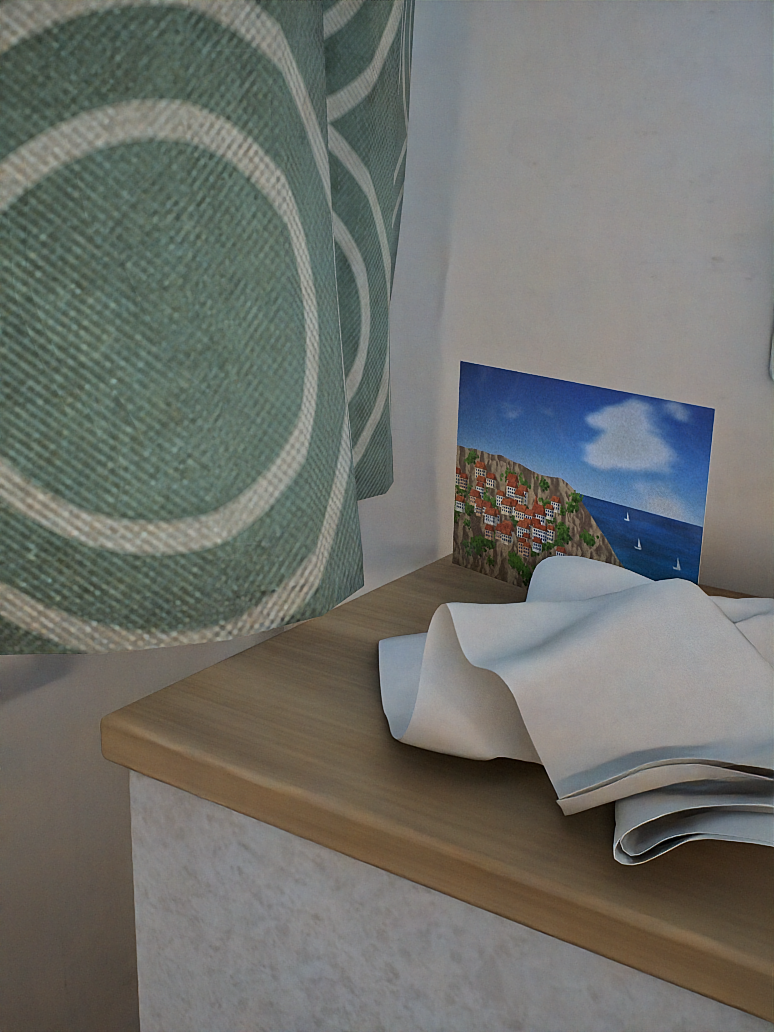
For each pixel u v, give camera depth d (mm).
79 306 156
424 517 869
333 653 621
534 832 459
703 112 697
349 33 264
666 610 457
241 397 165
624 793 446
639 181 727
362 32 267
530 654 453
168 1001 579
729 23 678
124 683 827
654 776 441
